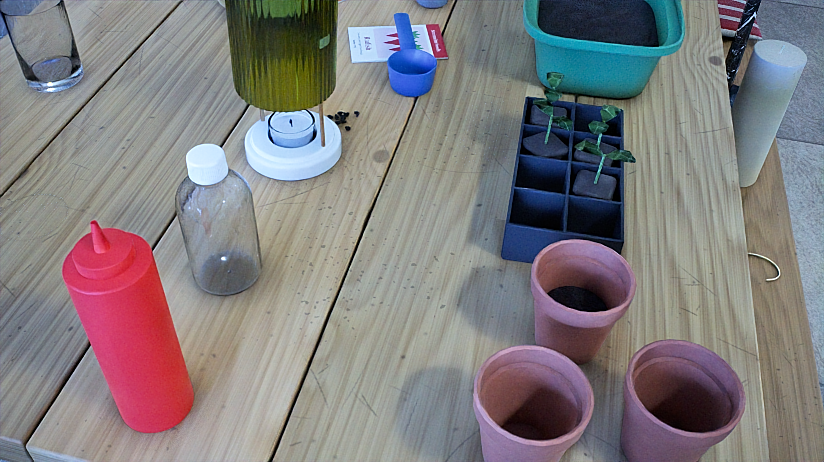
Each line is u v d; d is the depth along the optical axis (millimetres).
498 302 675
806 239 1827
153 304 496
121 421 579
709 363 545
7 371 609
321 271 695
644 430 521
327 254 711
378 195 787
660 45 882
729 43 1593
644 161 821
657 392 574
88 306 473
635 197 778
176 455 560
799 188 1963
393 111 874
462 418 590
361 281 688
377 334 646
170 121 851
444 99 894
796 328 1048
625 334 652
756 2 1256
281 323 651
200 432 575
